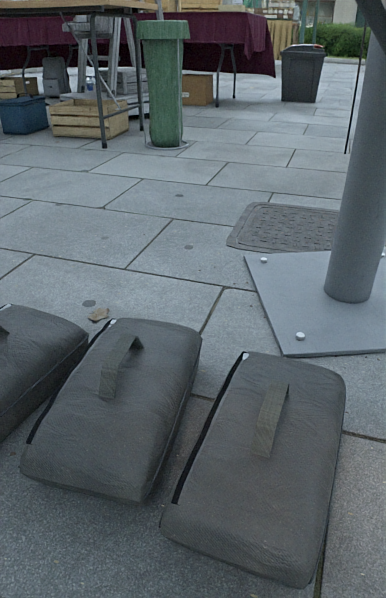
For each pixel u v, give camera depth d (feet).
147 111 10.114
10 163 6.889
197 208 5.190
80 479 1.805
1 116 8.647
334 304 3.315
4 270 3.828
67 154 7.354
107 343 2.399
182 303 3.386
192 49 13.394
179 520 1.612
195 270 3.854
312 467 1.717
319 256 4.016
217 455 1.768
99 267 3.891
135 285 3.621
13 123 8.652
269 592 1.621
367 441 2.258
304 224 4.763
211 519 1.580
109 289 3.563
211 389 2.578
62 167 6.660
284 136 8.678
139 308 3.322
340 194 5.643
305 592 1.618
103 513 1.909
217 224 4.781
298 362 2.292
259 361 2.283
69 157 7.181
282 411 1.958
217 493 1.643
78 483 1.813
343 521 1.876
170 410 2.072
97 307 3.331
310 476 1.687
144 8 7.322
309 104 12.572
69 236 4.459
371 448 2.218
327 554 1.749
